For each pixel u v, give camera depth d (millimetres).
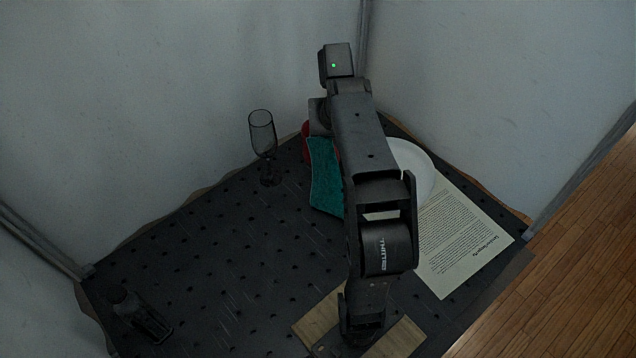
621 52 616
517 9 702
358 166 483
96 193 808
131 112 740
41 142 664
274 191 1021
